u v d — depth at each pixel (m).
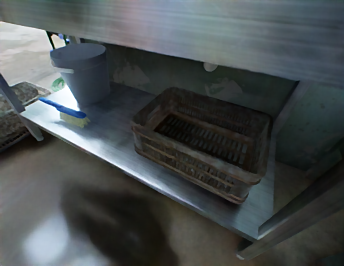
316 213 0.283
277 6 0.147
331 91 0.585
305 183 0.771
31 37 2.558
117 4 0.218
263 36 0.164
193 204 0.492
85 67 0.736
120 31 0.240
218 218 0.464
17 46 2.222
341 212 0.676
